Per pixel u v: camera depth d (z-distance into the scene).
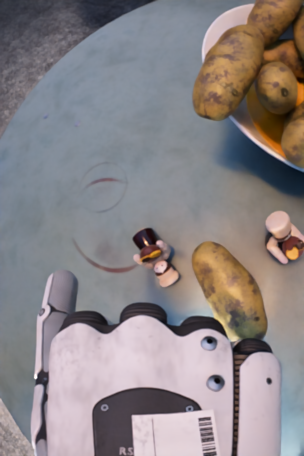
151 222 0.304
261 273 0.258
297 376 0.221
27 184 0.372
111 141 0.346
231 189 0.287
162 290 0.282
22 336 0.317
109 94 0.370
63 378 0.075
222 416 0.066
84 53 0.417
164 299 0.280
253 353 0.087
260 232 0.268
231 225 0.278
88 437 0.060
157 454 0.056
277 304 0.246
